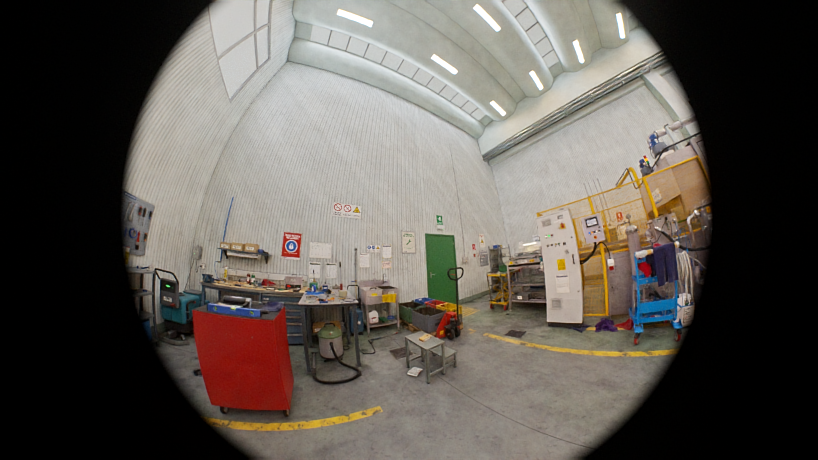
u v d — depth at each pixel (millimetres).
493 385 991
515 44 3009
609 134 2994
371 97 4504
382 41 3238
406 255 3714
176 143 743
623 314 1119
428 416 734
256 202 2230
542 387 757
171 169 755
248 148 2257
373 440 486
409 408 830
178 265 933
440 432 567
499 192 7106
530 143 5666
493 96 5133
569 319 1576
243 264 1855
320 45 3106
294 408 595
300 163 2882
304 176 2887
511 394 811
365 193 3579
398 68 4436
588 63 2639
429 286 3811
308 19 2137
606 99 2745
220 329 490
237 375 426
